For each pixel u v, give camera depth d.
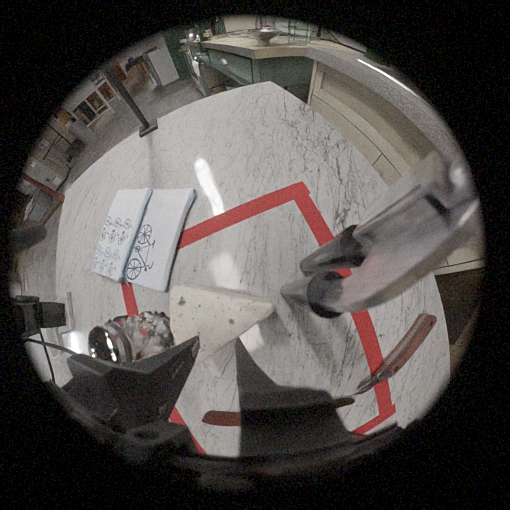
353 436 0.114
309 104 0.444
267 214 0.219
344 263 0.078
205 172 0.250
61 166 1.555
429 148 0.169
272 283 0.196
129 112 1.924
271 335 0.182
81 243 0.259
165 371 0.063
